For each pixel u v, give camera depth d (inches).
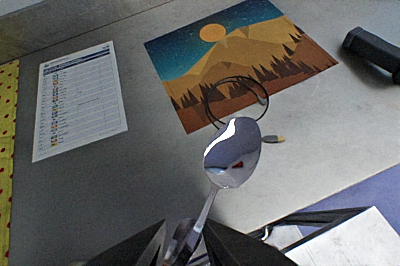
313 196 12.29
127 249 3.20
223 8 21.26
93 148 15.70
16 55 21.58
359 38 15.52
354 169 12.68
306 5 19.87
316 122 14.37
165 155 14.69
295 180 12.82
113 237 12.67
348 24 18.09
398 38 16.72
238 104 15.72
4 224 13.88
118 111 16.84
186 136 15.16
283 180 12.91
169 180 13.84
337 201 42.99
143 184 13.94
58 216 13.69
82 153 15.63
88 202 13.86
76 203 13.93
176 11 22.03
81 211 13.65
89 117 16.94
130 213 13.19
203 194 13.15
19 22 19.21
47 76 19.82
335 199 43.20
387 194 42.41
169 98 16.93
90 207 13.69
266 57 17.46
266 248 3.03
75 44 21.67
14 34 19.88
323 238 16.27
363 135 13.55
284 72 16.52
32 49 21.68
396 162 12.55
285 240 36.14
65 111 17.56
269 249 2.99
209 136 14.92
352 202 42.56
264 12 20.05
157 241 4.05
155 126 15.89
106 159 15.14
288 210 12.12
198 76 17.47
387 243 15.62
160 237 4.34
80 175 14.83
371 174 12.43
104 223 13.11
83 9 20.33
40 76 19.95
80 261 11.44
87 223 13.25
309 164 13.15
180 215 12.75
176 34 20.23
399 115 13.85
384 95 14.64
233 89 16.41
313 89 15.59
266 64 17.12
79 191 14.29
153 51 19.55
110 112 16.90
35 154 15.98
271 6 20.31
